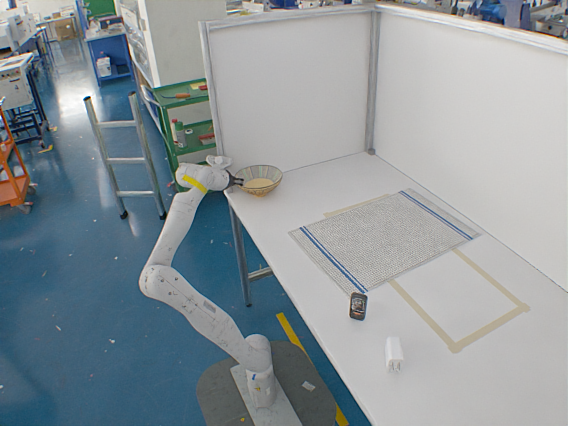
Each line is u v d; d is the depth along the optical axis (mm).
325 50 1620
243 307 2186
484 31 1121
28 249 2729
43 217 3082
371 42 1673
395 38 1560
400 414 867
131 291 2330
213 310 1081
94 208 3145
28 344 2002
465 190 1449
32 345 1997
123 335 2051
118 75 6366
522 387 883
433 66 1414
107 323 2125
